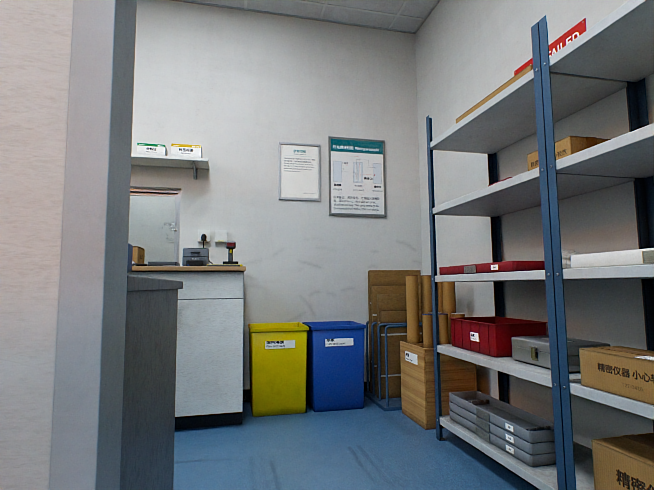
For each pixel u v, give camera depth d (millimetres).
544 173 1498
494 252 2432
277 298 3120
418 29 3532
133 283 671
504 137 2202
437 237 3171
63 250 506
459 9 2904
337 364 2783
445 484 1730
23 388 484
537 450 1619
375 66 3485
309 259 3203
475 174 2690
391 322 2979
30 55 519
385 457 2006
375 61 3490
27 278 496
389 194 3406
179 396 2381
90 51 534
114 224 556
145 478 844
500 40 2457
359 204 3321
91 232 515
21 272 495
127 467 689
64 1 535
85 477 489
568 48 1403
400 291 3187
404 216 3418
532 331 1926
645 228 1557
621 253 1222
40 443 483
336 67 3404
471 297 2717
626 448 1285
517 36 2311
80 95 526
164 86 3076
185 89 3109
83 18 536
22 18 521
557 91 1680
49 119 518
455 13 2955
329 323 3141
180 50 3128
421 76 3471
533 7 2191
